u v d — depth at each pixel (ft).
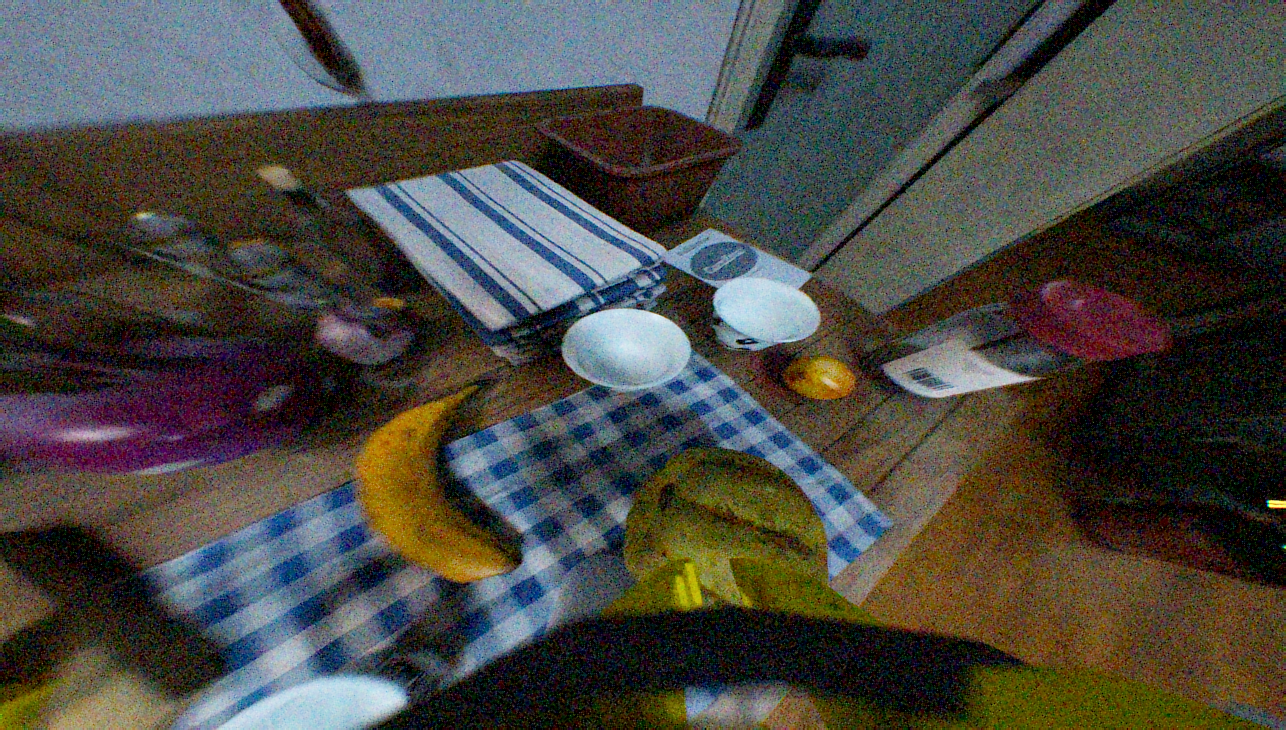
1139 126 2.120
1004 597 3.003
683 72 1.071
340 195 0.826
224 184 0.695
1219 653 2.924
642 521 0.413
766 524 0.295
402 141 0.794
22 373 0.303
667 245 0.998
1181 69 1.909
